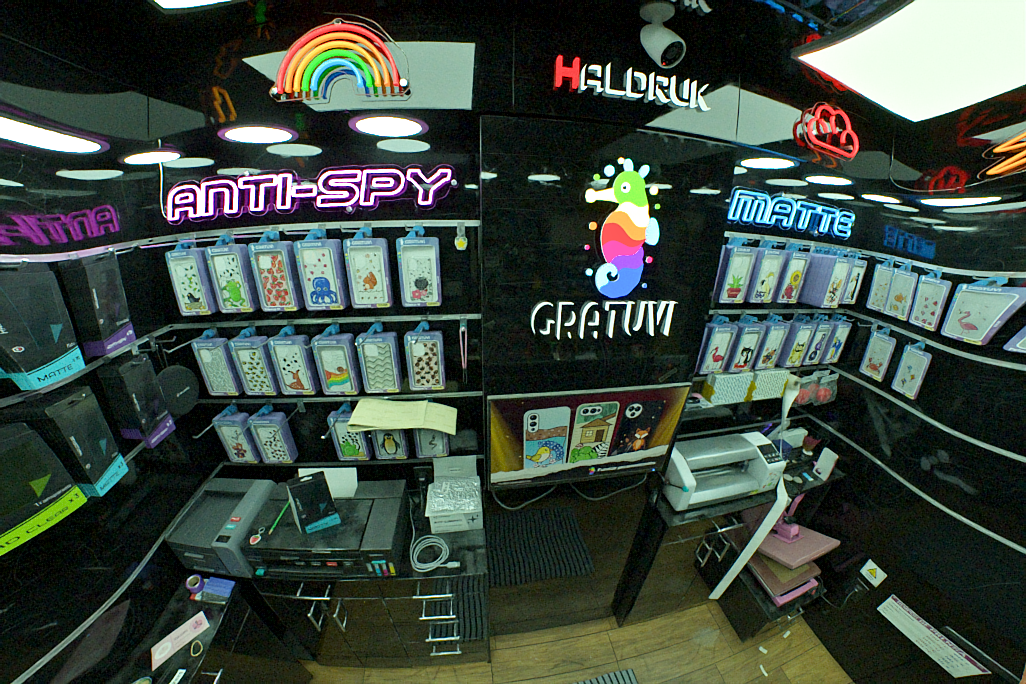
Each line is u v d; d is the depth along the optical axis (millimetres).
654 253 742
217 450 1002
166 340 761
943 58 390
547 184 656
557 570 1148
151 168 666
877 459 987
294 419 999
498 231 678
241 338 844
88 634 459
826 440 1254
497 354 782
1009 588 630
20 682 411
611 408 773
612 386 863
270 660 794
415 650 1041
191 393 854
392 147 765
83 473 434
